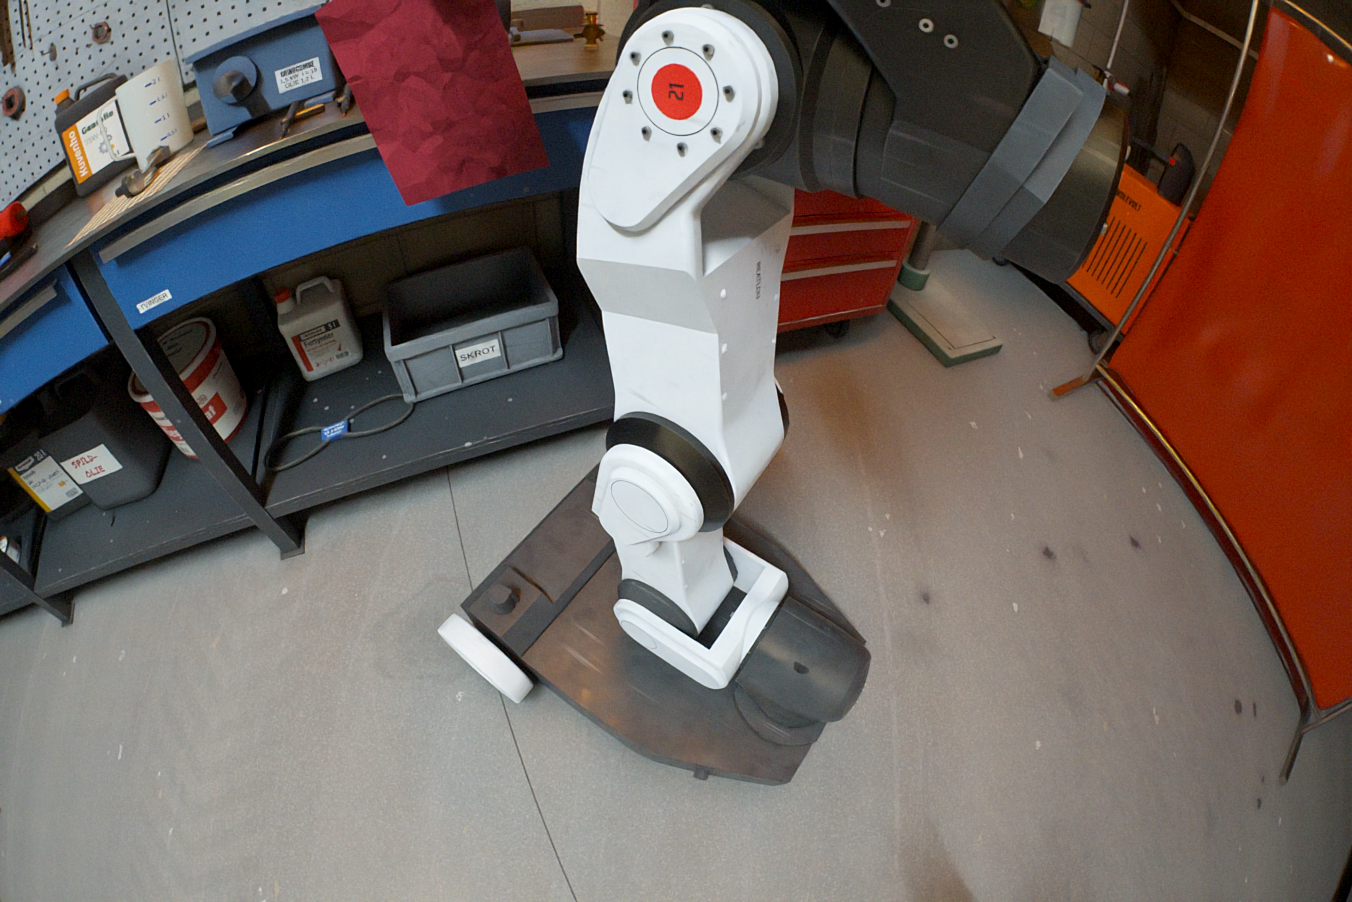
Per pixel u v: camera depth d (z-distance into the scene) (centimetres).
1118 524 124.7
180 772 68.7
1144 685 91.8
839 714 65.6
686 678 82.3
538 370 123.3
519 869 72.6
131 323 51.5
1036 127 14.8
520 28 95.4
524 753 86.9
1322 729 61.4
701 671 70.4
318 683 89.7
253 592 99.9
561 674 81.5
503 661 81.1
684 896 71.4
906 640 104.0
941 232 23.7
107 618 85.8
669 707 79.1
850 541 119.5
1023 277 215.6
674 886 72.6
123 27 41.1
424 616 102.3
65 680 70.0
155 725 73.4
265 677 88.0
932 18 14.4
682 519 46.9
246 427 108.1
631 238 30.7
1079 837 70.6
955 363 161.9
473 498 121.7
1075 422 151.7
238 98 49.5
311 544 109.9
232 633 92.6
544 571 90.8
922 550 118.4
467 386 119.1
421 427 110.7
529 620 84.0
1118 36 131.5
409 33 40.0
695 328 36.6
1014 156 16.3
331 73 55.9
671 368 41.0
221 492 95.6
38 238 46.2
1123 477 137.0
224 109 50.0
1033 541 120.6
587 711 80.1
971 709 93.3
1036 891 64.6
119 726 69.5
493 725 89.7
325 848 68.2
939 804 80.8
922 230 165.1
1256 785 61.9
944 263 211.1
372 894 64.4
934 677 98.4
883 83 18.7
